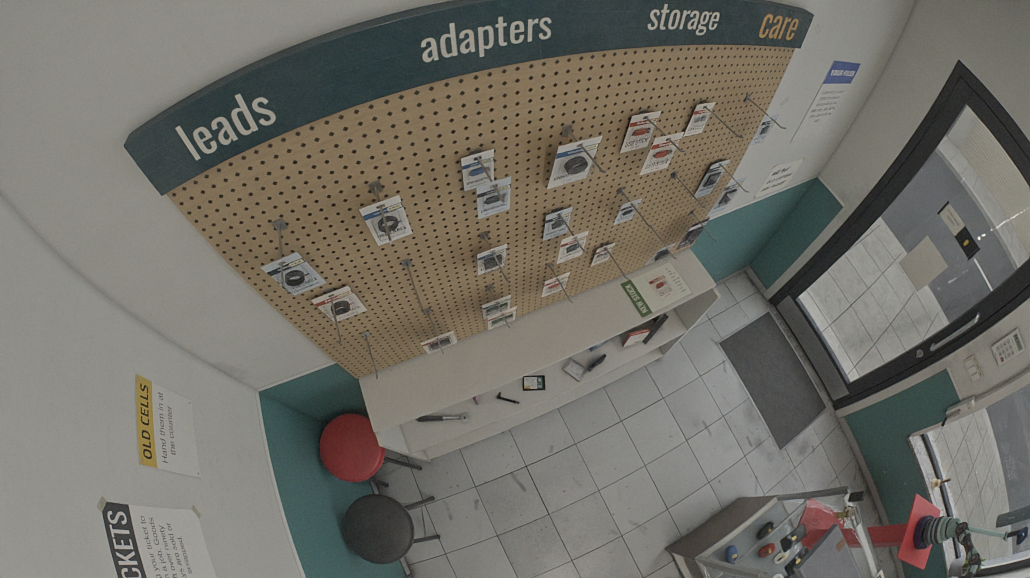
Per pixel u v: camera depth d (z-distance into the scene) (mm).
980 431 1608
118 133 334
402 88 518
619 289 1523
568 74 634
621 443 1999
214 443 759
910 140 1061
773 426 1986
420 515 1789
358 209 697
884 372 1553
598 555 1675
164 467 527
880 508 1531
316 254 739
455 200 796
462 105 608
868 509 1579
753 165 1274
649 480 1882
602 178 941
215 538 569
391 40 446
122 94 298
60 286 367
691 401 2110
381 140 596
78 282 426
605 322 1449
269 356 992
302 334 980
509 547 1709
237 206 551
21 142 192
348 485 1527
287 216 626
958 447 1611
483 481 1898
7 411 161
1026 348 549
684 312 1816
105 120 303
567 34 544
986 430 1587
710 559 1213
